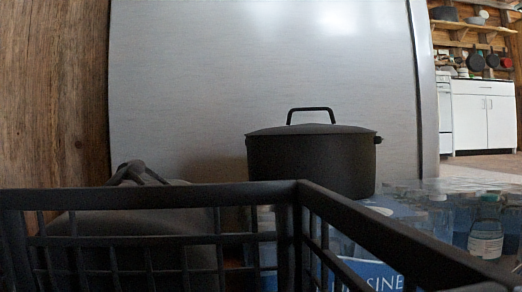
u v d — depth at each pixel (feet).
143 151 2.937
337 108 3.080
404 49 3.113
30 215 2.198
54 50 2.196
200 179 2.999
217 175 3.011
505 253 2.067
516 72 13.760
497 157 11.473
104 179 3.585
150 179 2.738
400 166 3.172
